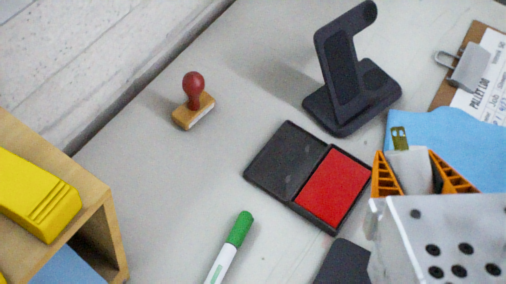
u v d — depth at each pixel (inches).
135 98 33.34
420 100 34.60
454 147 31.50
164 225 28.98
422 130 32.37
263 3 38.45
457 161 30.45
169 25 34.79
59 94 29.05
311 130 32.85
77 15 27.30
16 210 19.48
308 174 30.44
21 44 25.13
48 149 22.08
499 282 11.29
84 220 20.88
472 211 12.76
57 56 27.50
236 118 32.99
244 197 30.16
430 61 36.45
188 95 31.08
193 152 31.52
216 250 28.40
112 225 23.03
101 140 31.58
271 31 37.04
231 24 37.17
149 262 27.84
